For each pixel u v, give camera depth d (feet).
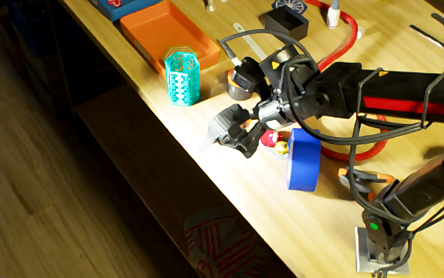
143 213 6.918
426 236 3.338
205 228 5.797
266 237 3.371
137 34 4.430
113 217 6.868
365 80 2.506
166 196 6.204
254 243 5.688
